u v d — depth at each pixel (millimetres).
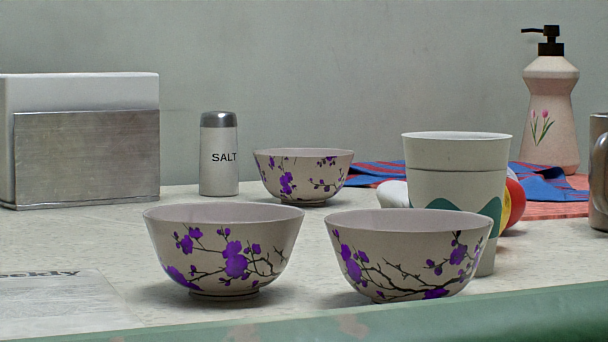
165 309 698
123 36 1324
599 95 1683
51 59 1285
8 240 944
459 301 182
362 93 1486
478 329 181
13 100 1115
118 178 1173
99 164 1160
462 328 180
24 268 823
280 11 1420
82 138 1148
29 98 1124
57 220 1059
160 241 713
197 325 165
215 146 1230
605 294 194
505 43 1591
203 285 711
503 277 801
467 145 782
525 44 1609
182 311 693
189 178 1378
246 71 1404
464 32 1556
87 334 159
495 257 879
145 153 1187
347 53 1470
